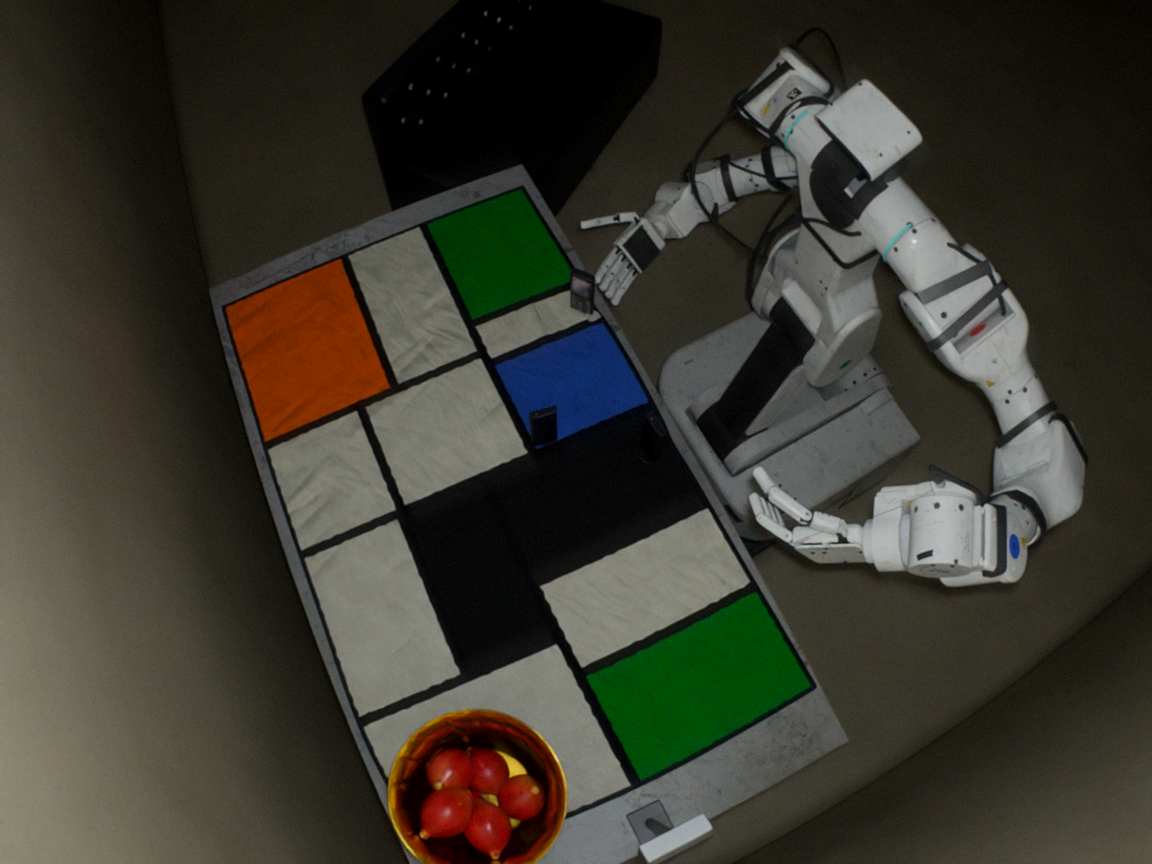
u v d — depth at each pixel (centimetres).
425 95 219.9
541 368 150.5
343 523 137.9
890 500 85.6
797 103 110.2
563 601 132.8
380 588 133.3
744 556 136.1
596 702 126.0
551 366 150.7
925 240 100.3
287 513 138.5
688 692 126.6
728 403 176.8
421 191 232.0
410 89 210.3
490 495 140.3
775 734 123.6
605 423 146.0
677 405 190.2
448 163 225.6
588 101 237.4
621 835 117.1
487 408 147.1
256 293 157.6
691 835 87.5
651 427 133.2
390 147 218.5
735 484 182.2
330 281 158.6
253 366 150.6
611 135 266.0
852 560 92.1
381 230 164.0
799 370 155.0
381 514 138.7
